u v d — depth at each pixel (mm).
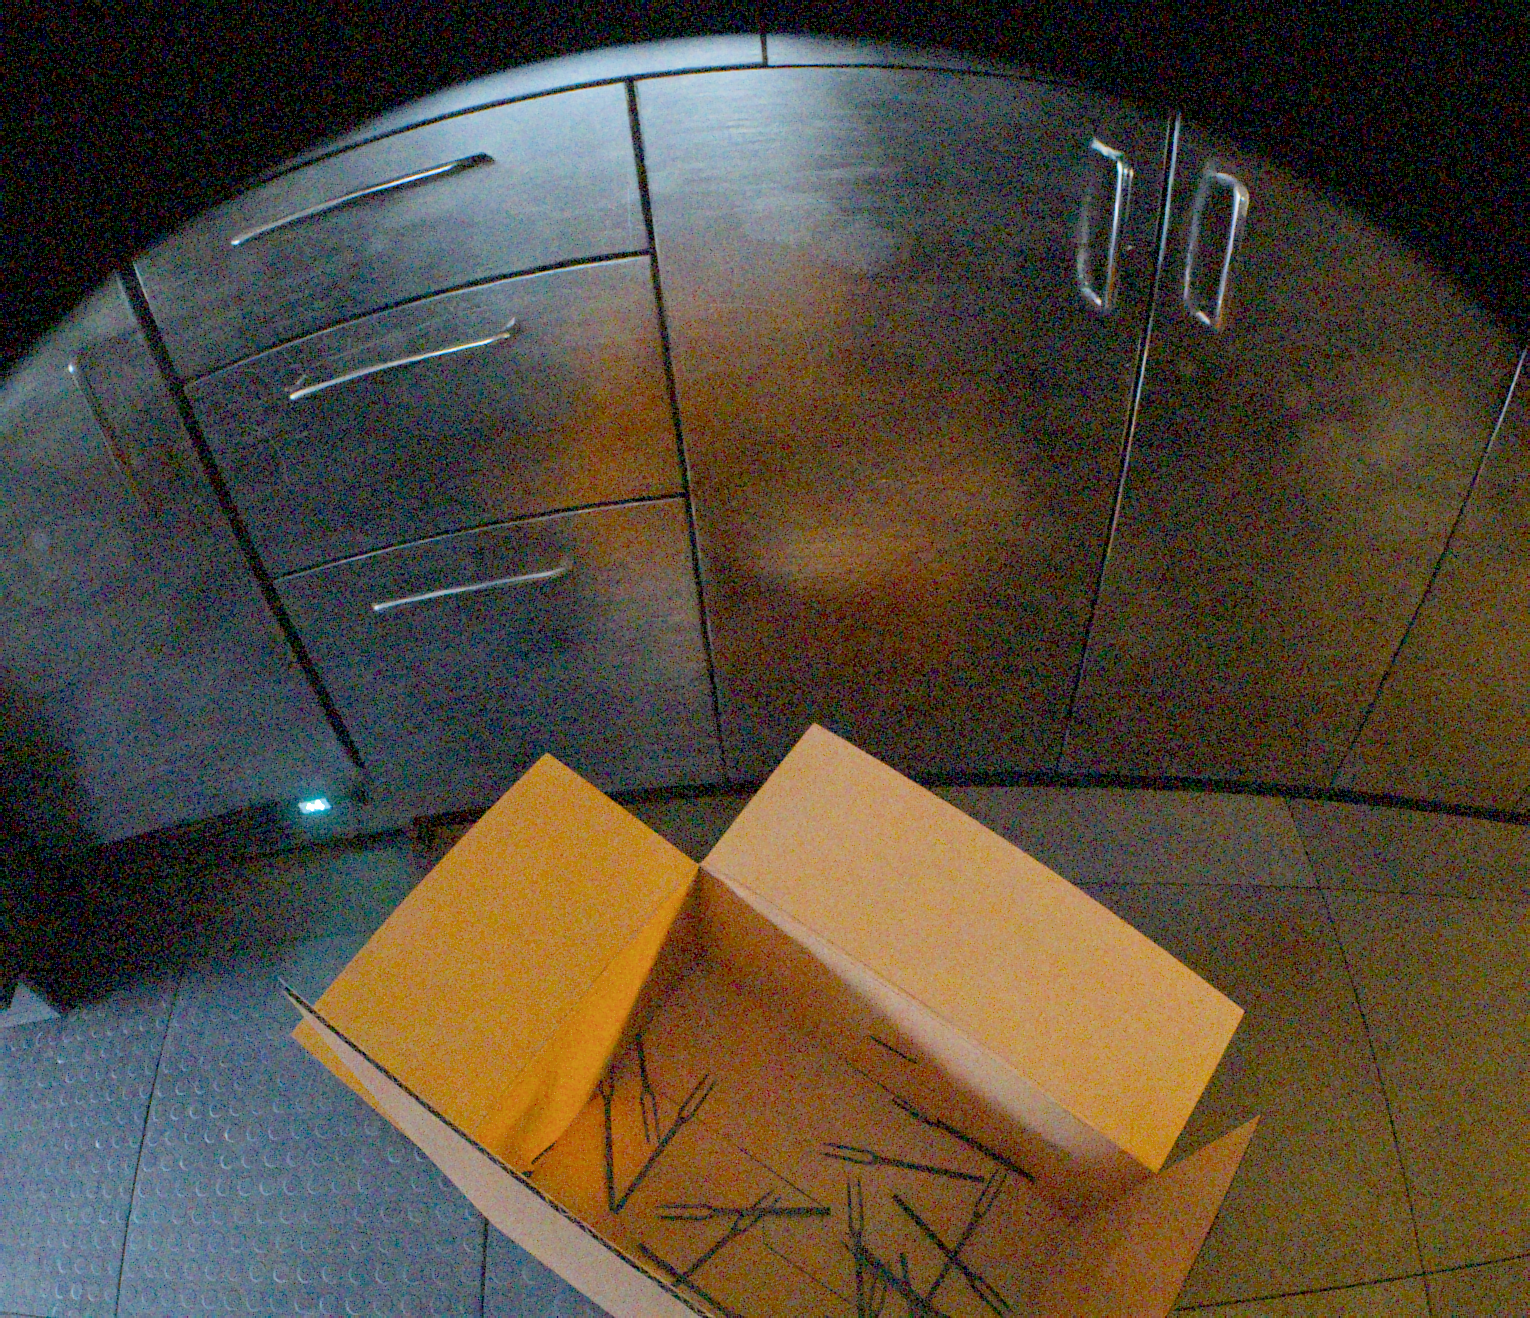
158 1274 944
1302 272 419
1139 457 629
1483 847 1095
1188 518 682
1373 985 1011
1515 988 1002
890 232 452
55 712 769
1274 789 1114
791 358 561
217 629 734
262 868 1167
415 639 799
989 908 776
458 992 719
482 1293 926
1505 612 694
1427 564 669
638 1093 914
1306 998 1008
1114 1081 754
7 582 590
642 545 730
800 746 800
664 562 750
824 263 480
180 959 1120
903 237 456
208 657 764
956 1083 835
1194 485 647
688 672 877
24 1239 968
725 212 435
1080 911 775
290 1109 1017
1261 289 447
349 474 612
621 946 759
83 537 581
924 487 679
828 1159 912
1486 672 781
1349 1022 993
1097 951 770
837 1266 883
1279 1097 962
